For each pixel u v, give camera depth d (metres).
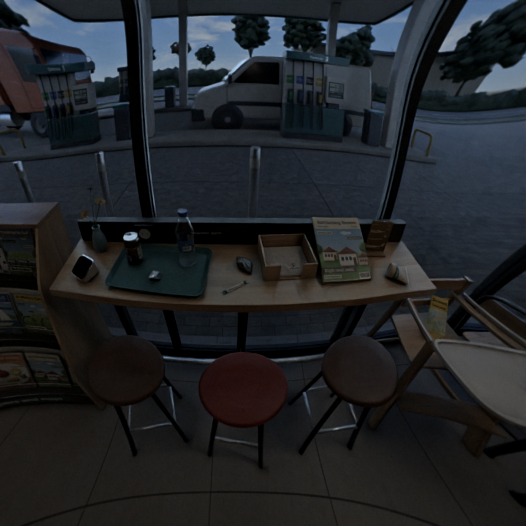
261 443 0.981
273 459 1.161
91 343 1.314
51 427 1.270
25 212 1.003
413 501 1.101
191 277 0.963
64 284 0.888
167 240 1.130
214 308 0.870
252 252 1.097
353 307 1.487
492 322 1.142
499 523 1.119
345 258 0.978
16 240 1.067
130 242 0.954
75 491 1.098
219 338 1.912
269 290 0.917
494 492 1.173
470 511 1.120
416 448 1.223
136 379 0.873
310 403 1.418
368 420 1.296
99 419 1.296
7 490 1.136
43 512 1.076
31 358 1.198
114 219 1.099
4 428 1.292
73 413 1.317
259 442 0.979
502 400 0.810
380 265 1.008
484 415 1.124
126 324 1.430
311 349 1.723
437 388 1.453
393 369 0.884
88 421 1.286
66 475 1.134
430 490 1.132
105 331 1.527
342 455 1.177
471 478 1.186
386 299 0.877
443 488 1.145
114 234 1.116
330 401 1.417
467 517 1.107
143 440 1.220
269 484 1.090
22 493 1.121
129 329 1.456
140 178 1.060
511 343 0.989
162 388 1.514
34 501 1.100
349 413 1.340
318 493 1.078
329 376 0.895
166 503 1.050
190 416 1.354
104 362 0.918
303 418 1.335
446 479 1.166
